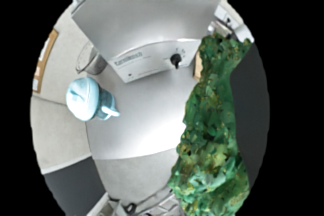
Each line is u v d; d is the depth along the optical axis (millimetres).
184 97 194
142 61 140
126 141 197
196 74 178
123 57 114
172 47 117
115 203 842
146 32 81
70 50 203
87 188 612
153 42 101
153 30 79
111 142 200
